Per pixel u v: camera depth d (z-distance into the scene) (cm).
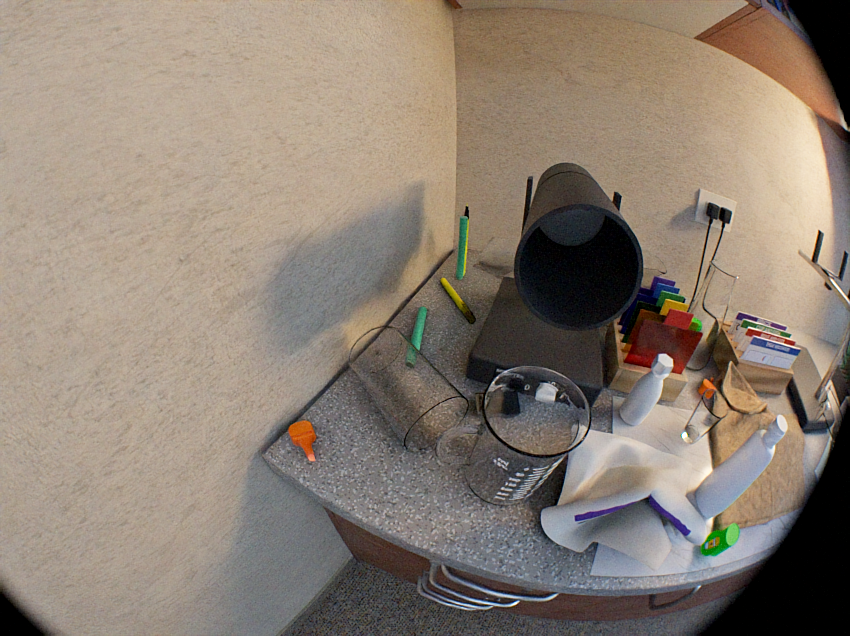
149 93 13.7
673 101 33.1
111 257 14.3
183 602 16.8
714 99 26.2
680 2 15.0
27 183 8.5
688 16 17.0
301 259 29.9
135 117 13.5
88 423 12.9
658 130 37.9
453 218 70.8
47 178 9.6
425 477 24.8
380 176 39.3
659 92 34.3
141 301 16.6
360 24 28.3
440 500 22.4
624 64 36.3
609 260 24.0
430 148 51.6
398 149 41.9
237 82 19.0
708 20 13.8
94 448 13.0
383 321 48.9
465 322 46.8
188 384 20.6
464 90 57.0
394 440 29.1
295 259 29.2
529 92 50.2
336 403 34.1
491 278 58.8
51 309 11.0
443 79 51.3
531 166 56.8
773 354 15.4
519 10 42.4
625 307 17.3
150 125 14.5
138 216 15.5
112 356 14.9
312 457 26.4
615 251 23.2
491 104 55.5
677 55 27.7
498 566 15.4
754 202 26.8
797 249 18.2
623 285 18.8
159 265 17.5
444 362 39.3
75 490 10.6
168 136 15.9
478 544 17.7
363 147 34.7
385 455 27.5
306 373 34.1
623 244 20.8
